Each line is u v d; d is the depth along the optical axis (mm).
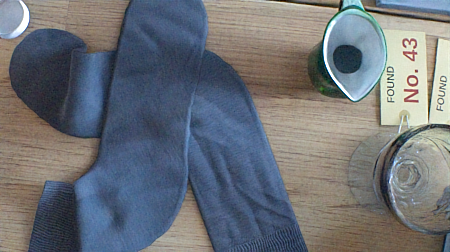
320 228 620
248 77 630
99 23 634
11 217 623
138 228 616
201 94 622
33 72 630
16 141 628
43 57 631
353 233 619
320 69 572
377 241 618
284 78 629
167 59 627
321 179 623
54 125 626
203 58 629
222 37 632
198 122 623
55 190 619
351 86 545
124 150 623
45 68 630
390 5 620
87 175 620
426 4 614
